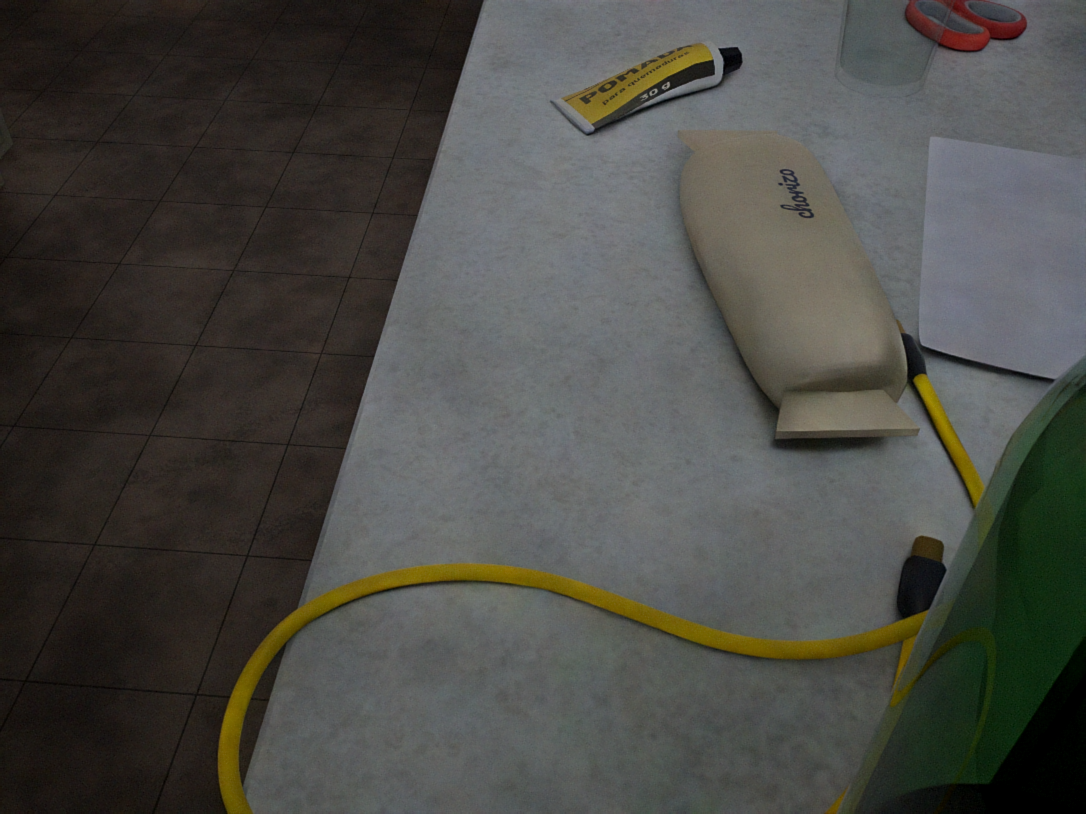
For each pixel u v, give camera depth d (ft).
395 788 1.029
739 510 1.302
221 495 4.566
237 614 4.110
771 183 1.553
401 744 1.063
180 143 6.799
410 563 1.233
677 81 2.049
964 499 1.322
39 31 8.016
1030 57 2.277
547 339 1.542
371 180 6.501
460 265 1.676
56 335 5.349
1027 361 1.513
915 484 1.339
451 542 1.258
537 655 1.143
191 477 4.641
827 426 1.288
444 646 1.150
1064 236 1.756
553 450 1.374
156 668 3.926
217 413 4.945
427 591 1.204
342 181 6.487
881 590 1.215
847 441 1.395
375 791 1.026
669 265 1.685
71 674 3.901
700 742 1.070
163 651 3.980
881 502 1.316
